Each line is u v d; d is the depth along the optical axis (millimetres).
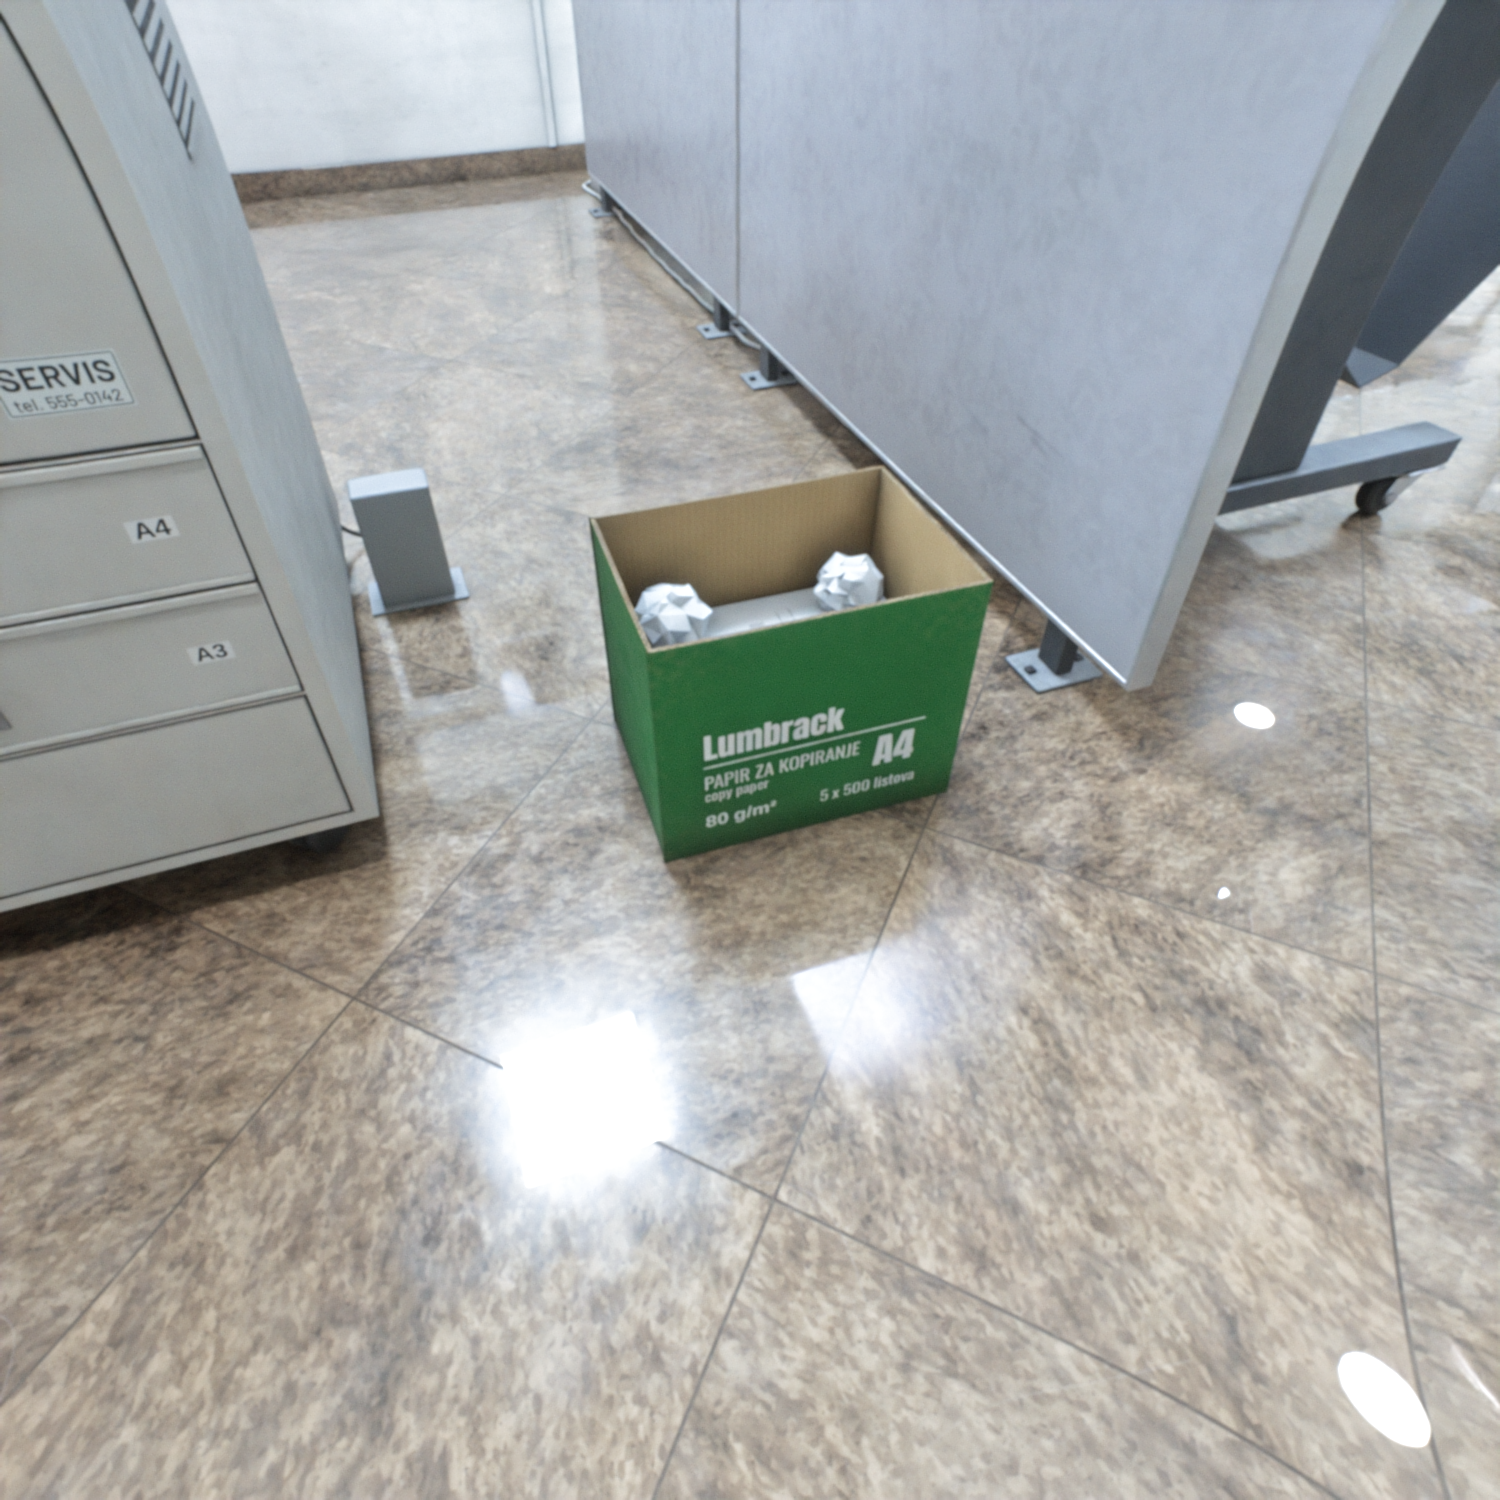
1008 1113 755
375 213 2667
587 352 1921
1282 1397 624
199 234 735
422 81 2732
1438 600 1249
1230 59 746
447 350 1936
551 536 1408
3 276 553
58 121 525
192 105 909
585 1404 620
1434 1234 693
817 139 1384
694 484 1519
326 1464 604
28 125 519
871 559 1058
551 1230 697
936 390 1237
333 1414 621
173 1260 689
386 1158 738
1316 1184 715
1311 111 696
